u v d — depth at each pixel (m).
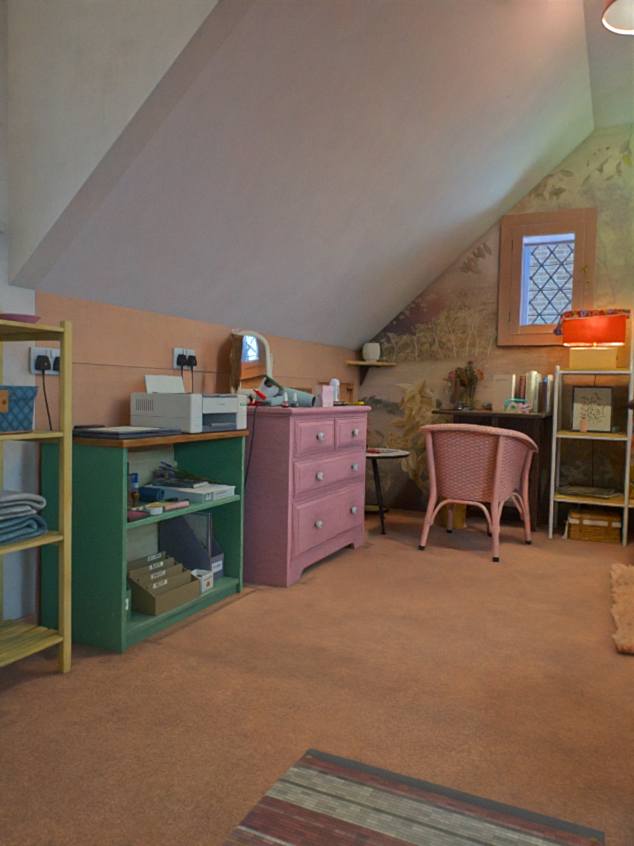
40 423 2.189
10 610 2.110
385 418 4.749
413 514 4.539
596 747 1.561
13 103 2.012
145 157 1.966
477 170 3.504
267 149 2.286
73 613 2.126
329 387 3.097
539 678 1.937
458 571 3.094
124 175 1.973
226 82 1.921
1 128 2.005
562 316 3.806
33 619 2.183
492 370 4.407
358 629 2.303
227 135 2.106
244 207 2.482
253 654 2.064
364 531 3.942
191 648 2.100
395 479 4.733
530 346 4.296
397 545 3.597
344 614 2.456
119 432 2.016
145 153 1.953
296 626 2.319
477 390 4.455
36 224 1.989
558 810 1.320
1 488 2.003
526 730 1.633
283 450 2.753
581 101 3.604
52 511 2.150
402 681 1.895
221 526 2.706
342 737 1.579
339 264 3.405
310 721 1.652
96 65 1.864
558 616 2.490
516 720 1.682
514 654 2.112
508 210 4.319
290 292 3.320
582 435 3.778
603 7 2.805
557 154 4.036
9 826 1.234
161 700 1.746
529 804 1.337
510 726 1.651
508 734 1.611
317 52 2.050
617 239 4.050
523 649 2.156
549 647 2.179
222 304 2.989
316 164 2.542
